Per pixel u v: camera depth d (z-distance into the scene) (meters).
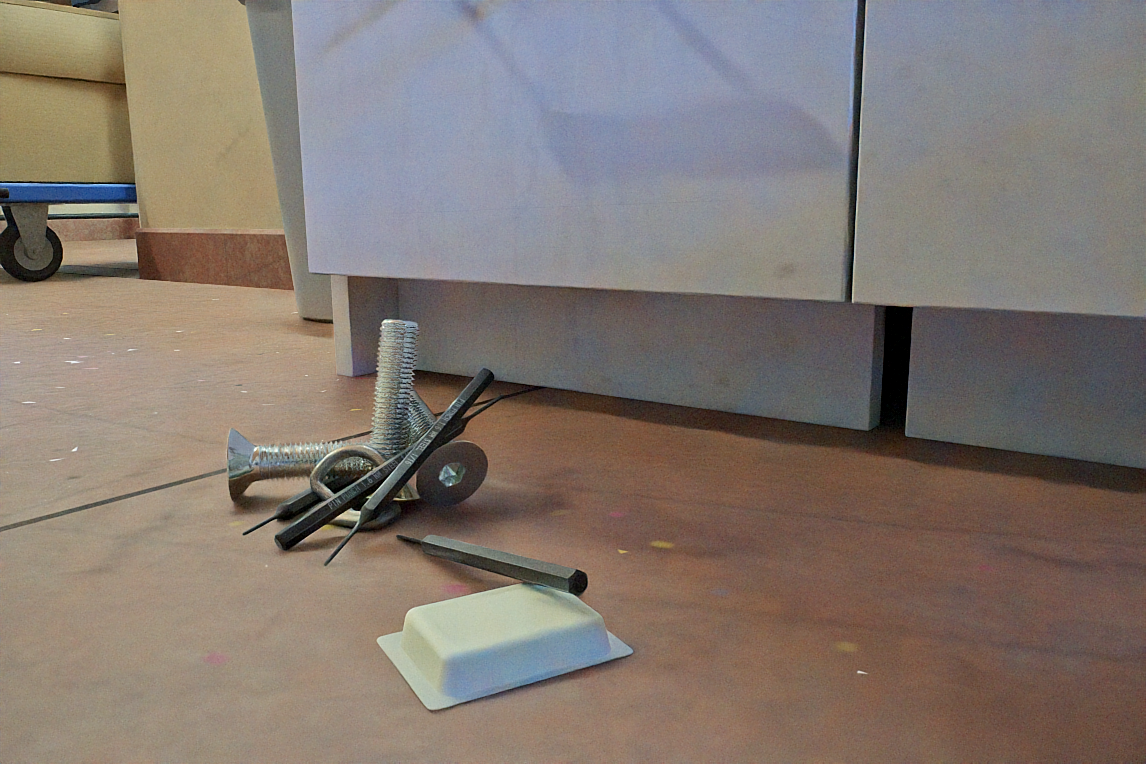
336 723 0.210
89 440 0.471
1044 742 0.200
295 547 0.319
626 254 0.464
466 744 0.202
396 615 0.265
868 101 0.382
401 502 0.367
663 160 0.443
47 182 1.491
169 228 1.486
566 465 0.416
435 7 0.514
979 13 0.352
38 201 1.461
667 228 0.448
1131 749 0.197
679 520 0.342
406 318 0.662
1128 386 0.399
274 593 0.282
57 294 1.290
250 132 1.328
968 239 0.367
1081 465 0.407
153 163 1.491
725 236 0.430
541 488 0.383
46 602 0.277
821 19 0.388
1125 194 0.333
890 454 0.428
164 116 1.451
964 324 0.435
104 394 0.588
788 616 0.262
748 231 0.423
